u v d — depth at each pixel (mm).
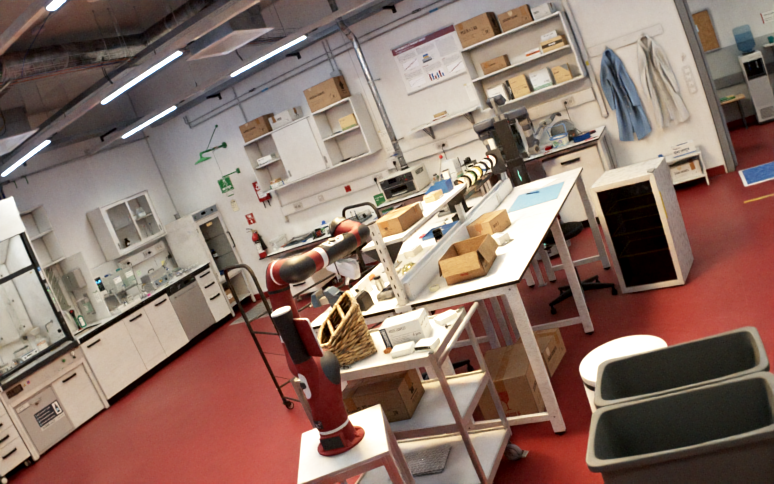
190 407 5952
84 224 8255
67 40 5679
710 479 1398
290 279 2512
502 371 3523
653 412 1654
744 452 1349
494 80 7172
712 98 6286
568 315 4670
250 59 6951
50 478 5335
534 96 7078
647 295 4423
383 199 7964
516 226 4021
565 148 6366
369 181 8200
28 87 6528
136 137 9429
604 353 2391
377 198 7983
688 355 1856
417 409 2997
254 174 8564
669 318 3944
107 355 7131
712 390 1577
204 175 9355
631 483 1478
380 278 3793
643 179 4196
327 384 2459
